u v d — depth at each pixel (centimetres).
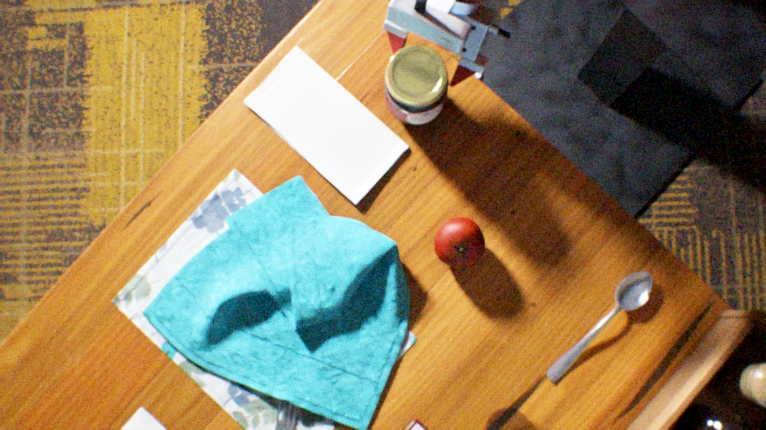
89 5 195.2
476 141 115.0
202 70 192.9
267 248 112.6
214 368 111.3
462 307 112.4
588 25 191.8
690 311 112.0
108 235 114.1
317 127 115.0
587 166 188.0
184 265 112.9
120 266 113.6
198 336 110.9
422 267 113.1
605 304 112.2
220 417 111.0
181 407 111.2
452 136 115.1
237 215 113.3
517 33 191.8
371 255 109.1
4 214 189.5
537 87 190.2
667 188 188.5
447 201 114.1
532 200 114.0
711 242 186.9
